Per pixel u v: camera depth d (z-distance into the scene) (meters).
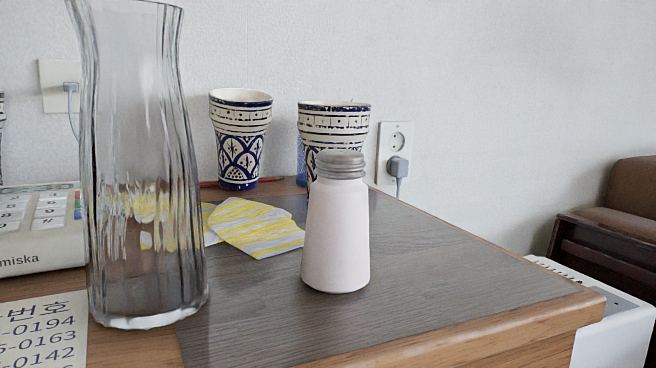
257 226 0.466
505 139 0.942
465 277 0.378
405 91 0.805
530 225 1.044
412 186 0.865
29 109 0.568
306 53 0.708
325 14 0.706
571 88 0.991
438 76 0.829
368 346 0.275
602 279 0.928
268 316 0.305
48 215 0.387
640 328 0.660
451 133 0.875
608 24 0.993
